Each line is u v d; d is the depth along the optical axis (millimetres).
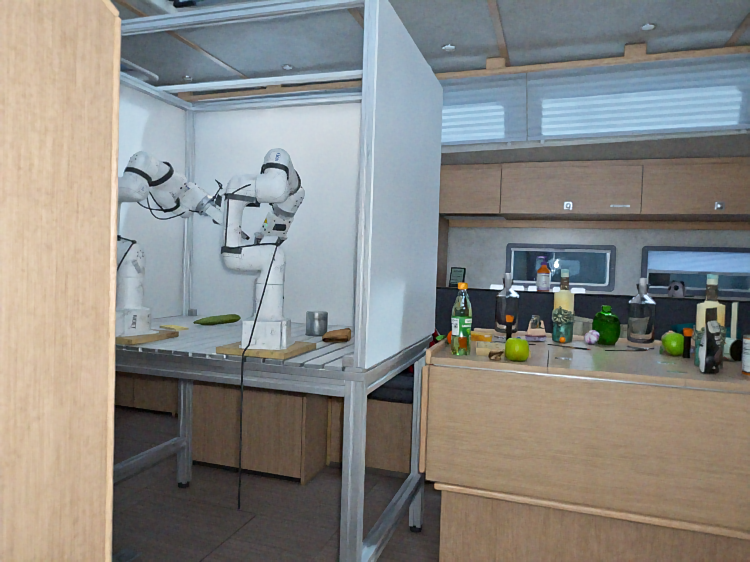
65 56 599
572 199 2870
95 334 654
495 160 2984
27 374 571
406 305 1664
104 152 656
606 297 2794
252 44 2479
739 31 2169
